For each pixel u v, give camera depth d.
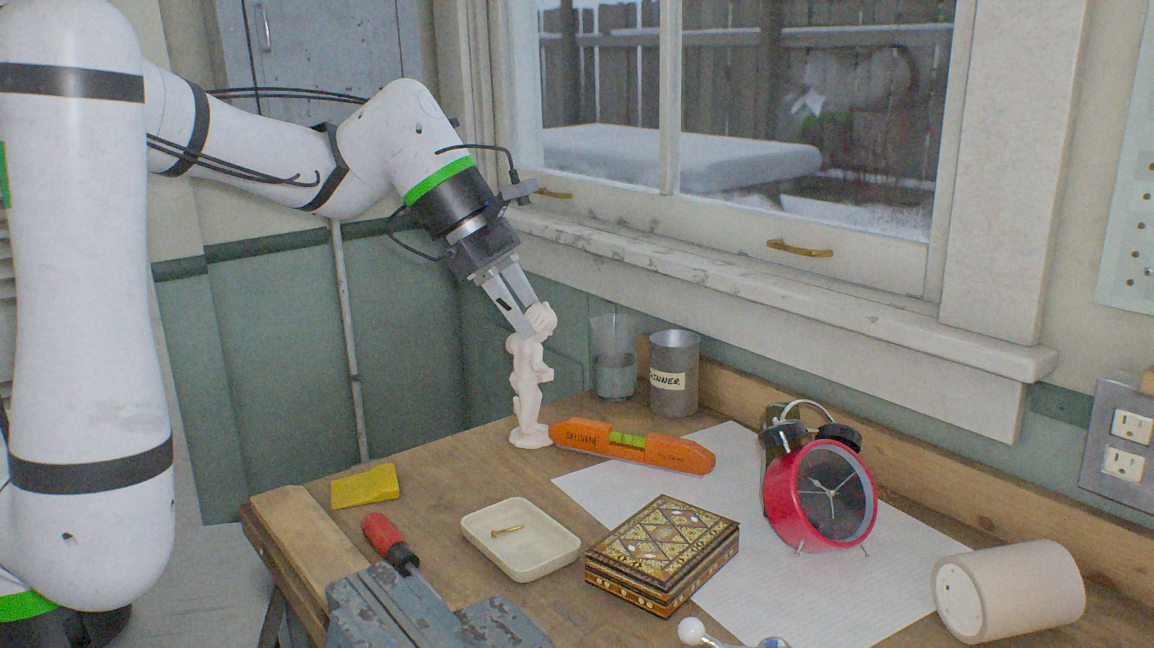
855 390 1.032
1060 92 0.750
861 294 1.005
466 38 1.577
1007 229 0.816
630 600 0.810
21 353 0.672
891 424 1.000
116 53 0.645
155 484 0.724
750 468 1.054
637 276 1.302
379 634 0.595
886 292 1.028
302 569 0.856
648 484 1.024
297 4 1.418
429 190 1.031
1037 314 0.815
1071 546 0.833
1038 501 0.851
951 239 0.865
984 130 0.813
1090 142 0.758
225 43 1.370
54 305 0.658
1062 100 0.750
